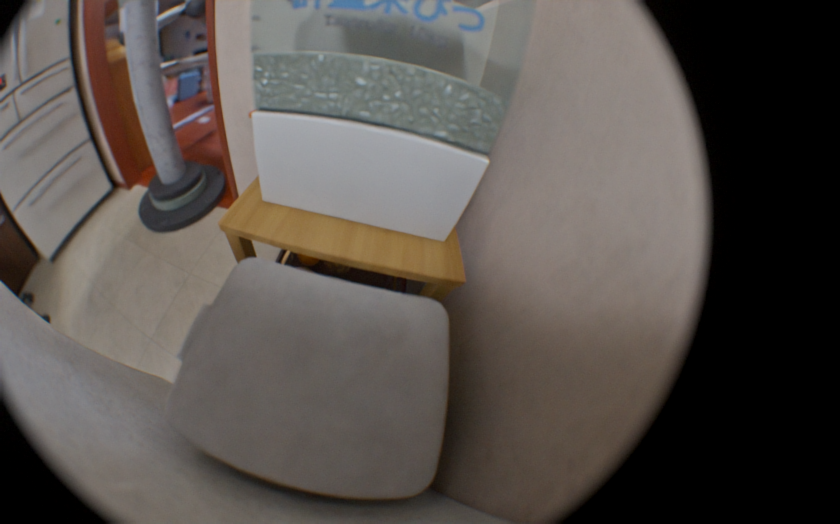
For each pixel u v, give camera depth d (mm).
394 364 185
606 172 83
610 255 74
